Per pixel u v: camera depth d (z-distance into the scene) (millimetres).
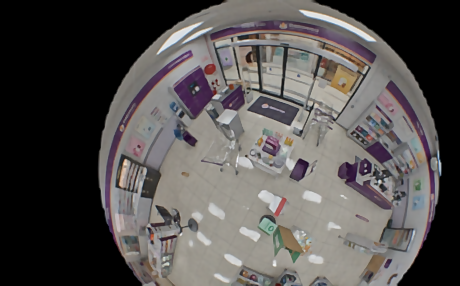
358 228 2271
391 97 947
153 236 822
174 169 2870
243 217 2500
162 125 2318
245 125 3281
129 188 1223
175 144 3176
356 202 2531
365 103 1876
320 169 2847
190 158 2977
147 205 2113
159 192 2602
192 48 1192
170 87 1615
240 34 1276
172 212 2406
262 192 2685
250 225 2442
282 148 2171
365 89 1502
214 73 3062
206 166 2891
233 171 2844
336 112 3553
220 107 2785
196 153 3024
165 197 2564
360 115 2361
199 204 2565
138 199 1623
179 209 2482
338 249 2131
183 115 2831
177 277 1464
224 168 2869
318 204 2574
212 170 2854
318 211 2520
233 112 2374
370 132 2310
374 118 1809
